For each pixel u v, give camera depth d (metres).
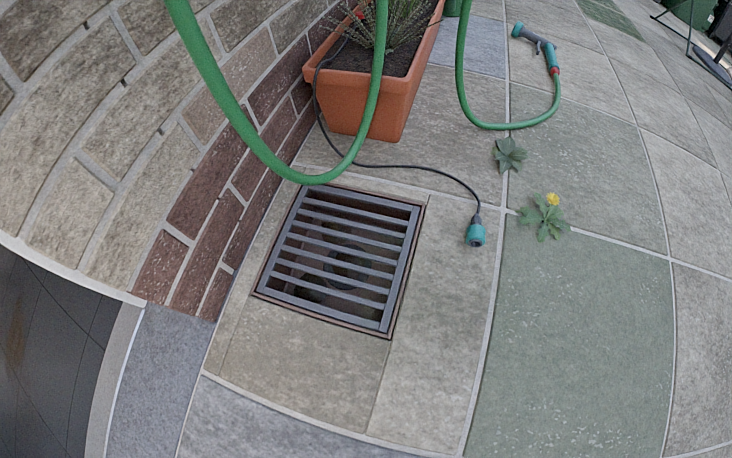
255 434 0.380
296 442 0.377
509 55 0.814
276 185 0.581
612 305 0.459
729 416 0.294
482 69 0.768
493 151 0.620
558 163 0.609
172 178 0.309
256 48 0.383
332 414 0.399
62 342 0.415
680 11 1.579
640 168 0.610
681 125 0.715
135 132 0.236
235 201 0.456
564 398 0.394
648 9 1.481
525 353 0.433
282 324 0.463
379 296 0.594
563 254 0.509
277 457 0.364
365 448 0.375
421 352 0.442
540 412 0.387
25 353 0.380
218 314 0.476
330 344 0.449
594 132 0.662
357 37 0.501
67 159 0.166
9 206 0.109
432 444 0.376
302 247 0.644
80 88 0.154
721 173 0.622
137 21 0.181
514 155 0.606
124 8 0.159
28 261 0.507
